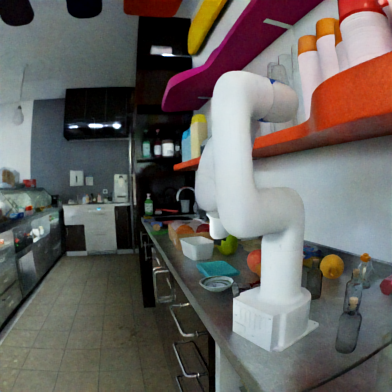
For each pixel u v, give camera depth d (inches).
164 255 44.64
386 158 25.31
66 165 193.96
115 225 183.73
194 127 76.59
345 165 32.15
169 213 102.61
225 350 17.42
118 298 108.11
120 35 113.09
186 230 48.56
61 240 170.25
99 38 112.82
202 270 33.99
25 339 65.29
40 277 115.23
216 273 32.64
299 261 17.41
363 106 12.39
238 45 48.05
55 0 75.86
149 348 70.37
